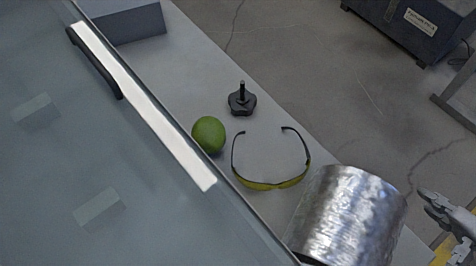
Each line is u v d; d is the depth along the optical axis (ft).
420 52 6.011
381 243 1.620
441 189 5.169
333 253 1.559
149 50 2.726
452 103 5.652
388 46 6.415
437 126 5.651
